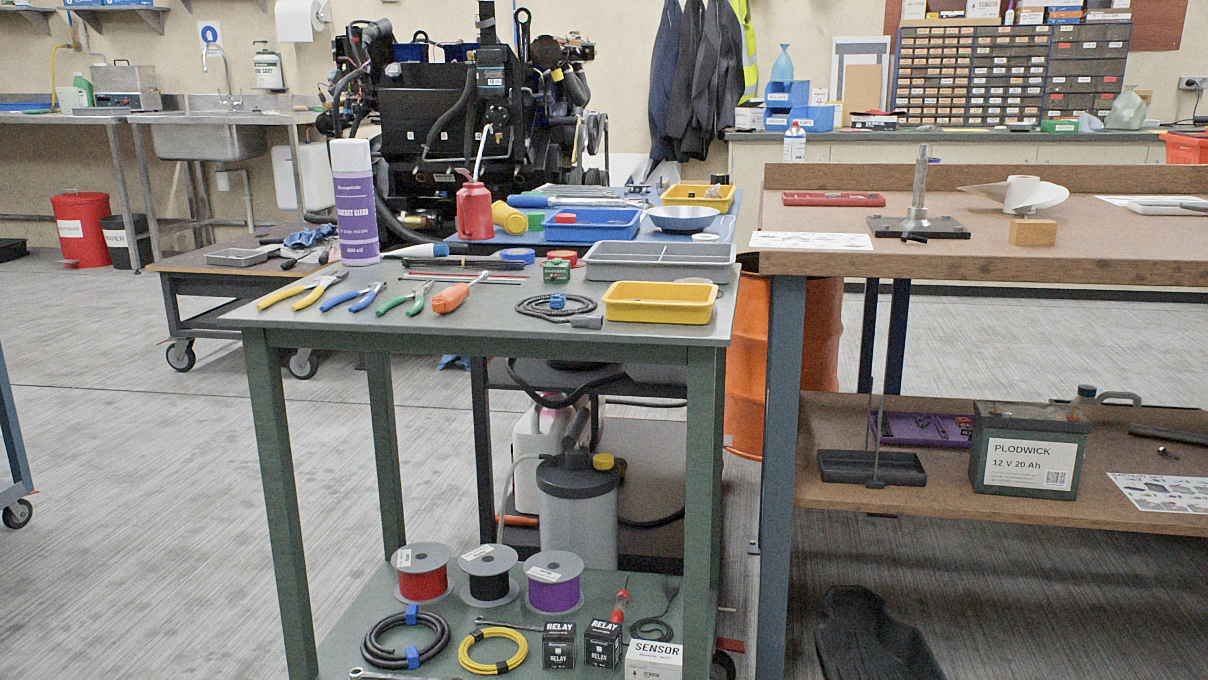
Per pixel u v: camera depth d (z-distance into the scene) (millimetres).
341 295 1305
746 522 2417
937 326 4173
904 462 1724
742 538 2336
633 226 1773
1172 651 1887
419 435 3000
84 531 2406
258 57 5333
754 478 2671
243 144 5222
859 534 2352
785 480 1535
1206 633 1946
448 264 1517
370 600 1659
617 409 3209
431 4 5225
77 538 2371
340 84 3231
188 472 2745
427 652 1484
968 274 1357
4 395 2305
